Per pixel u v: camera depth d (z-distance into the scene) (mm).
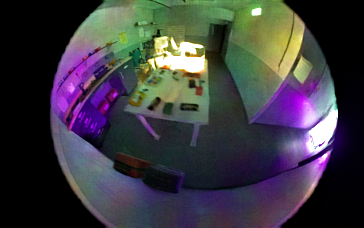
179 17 2044
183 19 2130
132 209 149
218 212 263
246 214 169
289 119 1249
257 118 1400
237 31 1823
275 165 997
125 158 623
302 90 599
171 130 1416
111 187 230
